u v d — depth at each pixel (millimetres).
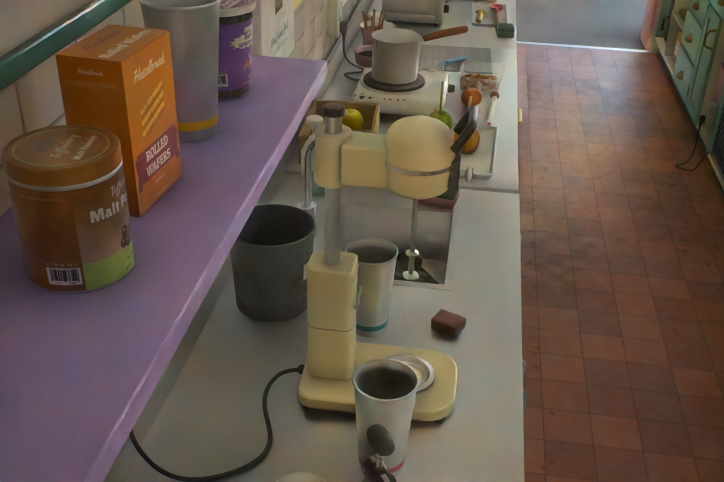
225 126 1135
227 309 1694
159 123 928
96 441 627
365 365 1286
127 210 804
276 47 1642
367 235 2125
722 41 4448
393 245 1586
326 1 2760
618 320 3287
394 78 2556
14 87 946
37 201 740
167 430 1396
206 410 1440
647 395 2913
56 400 664
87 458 612
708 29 4624
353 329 1437
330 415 1439
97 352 716
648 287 3494
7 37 936
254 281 1611
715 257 3717
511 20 3509
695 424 2795
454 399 1441
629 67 5872
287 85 1274
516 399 1490
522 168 4430
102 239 775
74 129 799
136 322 754
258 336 1621
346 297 1374
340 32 2869
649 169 4468
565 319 3282
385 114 2594
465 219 2043
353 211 2096
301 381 1460
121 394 672
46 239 759
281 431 1403
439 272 2094
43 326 745
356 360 1513
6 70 917
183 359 1530
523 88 5452
